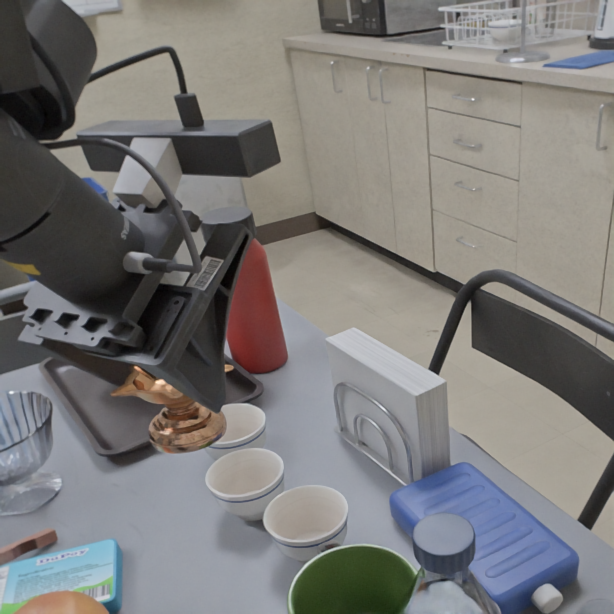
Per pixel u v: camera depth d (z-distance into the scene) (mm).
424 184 2386
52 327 361
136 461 740
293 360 899
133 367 438
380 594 527
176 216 326
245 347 848
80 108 2530
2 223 295
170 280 2861
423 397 601
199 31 2617
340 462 714
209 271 366
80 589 571
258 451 662
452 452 715
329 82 2639
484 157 2068
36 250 313
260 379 865
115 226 337
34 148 296
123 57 2523
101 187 2439
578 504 1618
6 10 247
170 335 348
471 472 637
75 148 2586
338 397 731
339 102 2638
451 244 2405
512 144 1944
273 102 2903
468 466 644
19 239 305
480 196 2161
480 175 2118
